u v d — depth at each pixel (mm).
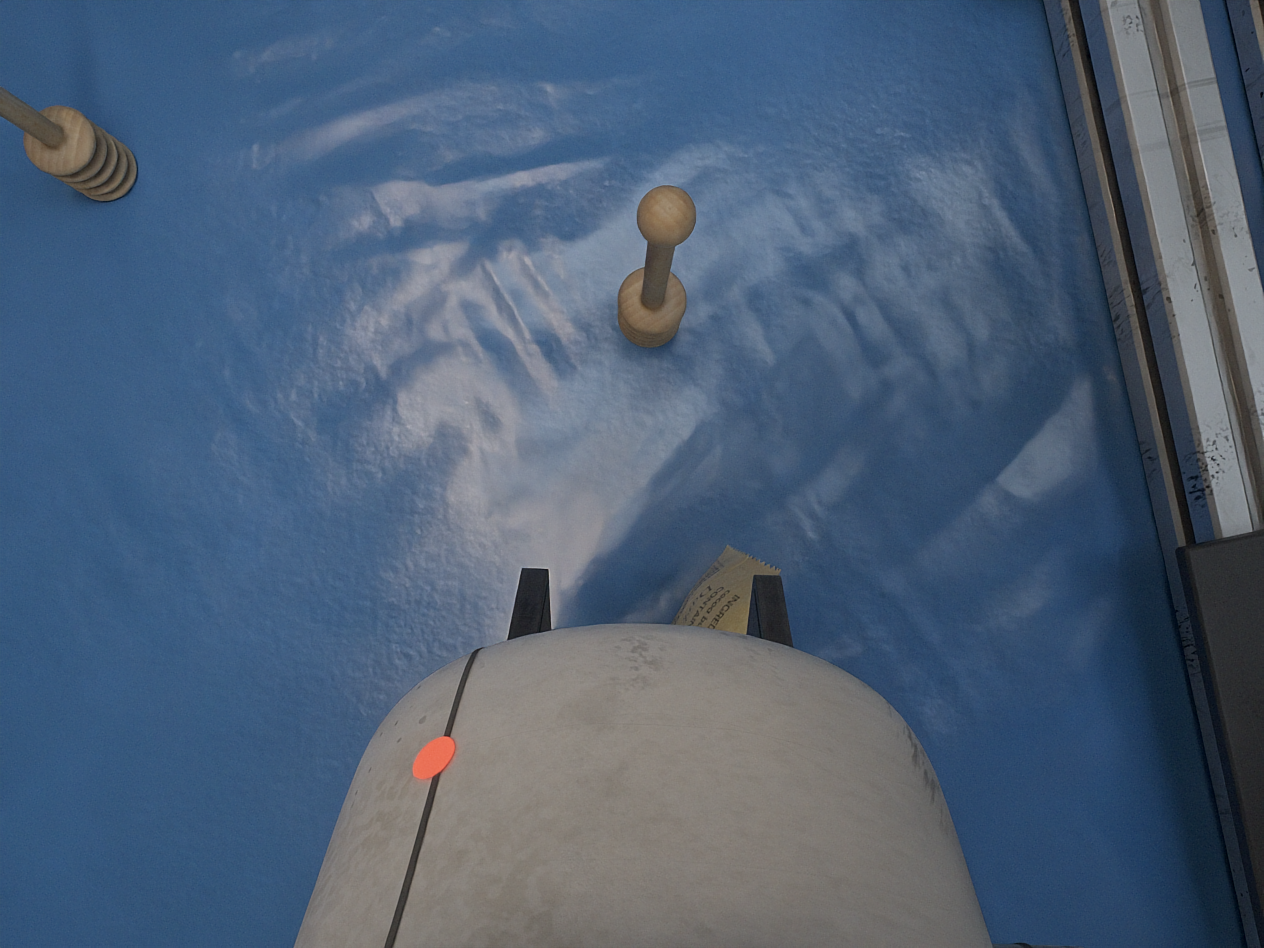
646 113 288
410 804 90
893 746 101
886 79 290
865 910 79
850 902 79
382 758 100
